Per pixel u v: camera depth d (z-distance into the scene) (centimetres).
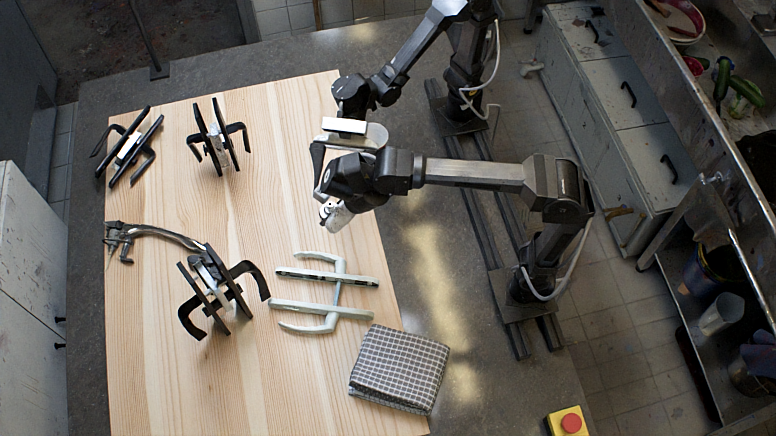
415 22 179.2
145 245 141.8
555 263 114.3
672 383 211.4
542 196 91.9
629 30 200.1
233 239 142.5
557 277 233.7
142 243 142.0
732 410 187.5
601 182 240.9
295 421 121.5
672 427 203.1
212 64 171.4
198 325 131.8
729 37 196.8
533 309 129.9
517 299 129.5
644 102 227.4
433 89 162.3
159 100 164.9
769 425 201.0
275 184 150.1
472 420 121.7
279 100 163.7
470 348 129.4
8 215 146.9
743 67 193.4
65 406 157.4
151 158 151.9
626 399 209.0
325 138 125.1
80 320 132.2
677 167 212.1
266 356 128.4
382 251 140.9
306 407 123.0
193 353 128.6
